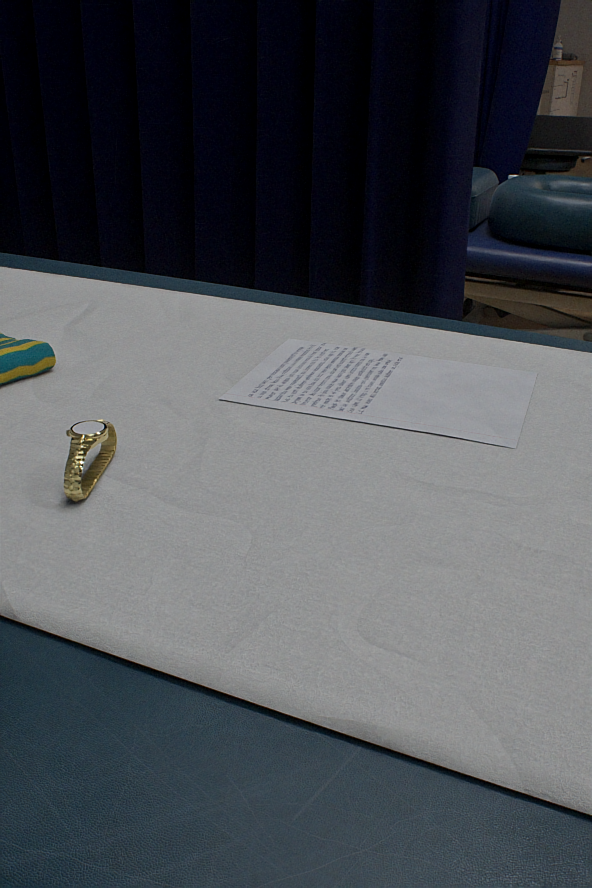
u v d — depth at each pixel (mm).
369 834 275
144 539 430
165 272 1825
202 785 293
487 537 439
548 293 2221
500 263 2175
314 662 349
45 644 360
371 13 1517
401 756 306
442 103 1423
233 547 425
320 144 1527
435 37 1415
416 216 1632
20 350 623
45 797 287
